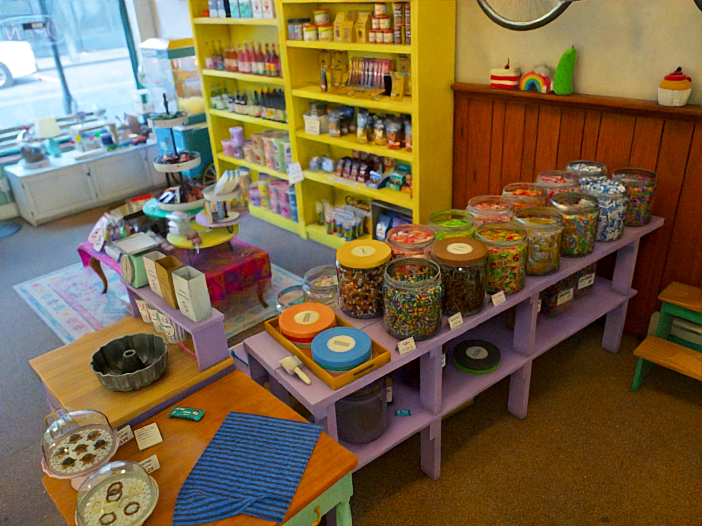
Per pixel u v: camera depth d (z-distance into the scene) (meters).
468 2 3.456
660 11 2.740
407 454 2.678
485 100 3.585
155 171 6.271
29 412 3.113
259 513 1.513
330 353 1.977
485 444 2.703
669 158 2.923
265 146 4.881
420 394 2.395
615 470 2.521
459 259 2.153
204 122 5.646
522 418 2.835
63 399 1.938
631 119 2.991
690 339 3.103
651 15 2.774
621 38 2.908
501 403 2.948
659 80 2.850
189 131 5.551
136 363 1.988
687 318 2.838
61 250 5.042
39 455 2.818
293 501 1.552
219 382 2.032
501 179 3.719
